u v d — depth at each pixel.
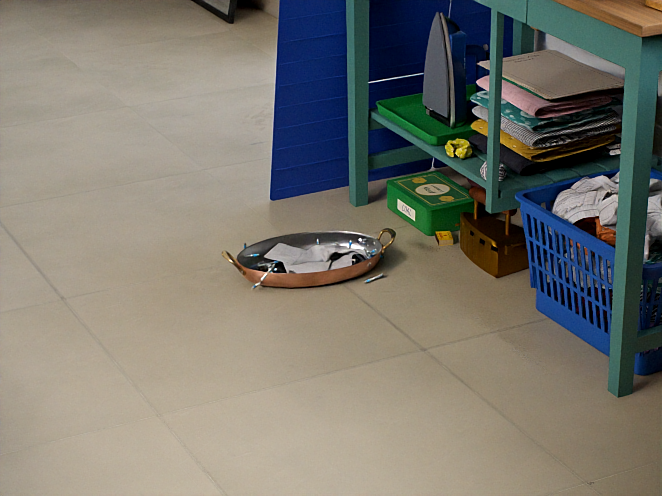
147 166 4.482
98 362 3.433
